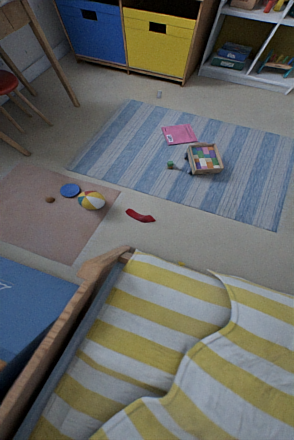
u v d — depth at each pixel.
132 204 0.776
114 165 0.848
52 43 1.094
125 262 0.403
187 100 1.042
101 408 0.255
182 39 0.841
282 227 0.744
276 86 1.056
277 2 0.774
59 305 0.438
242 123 0.976
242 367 0.251
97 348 0.260
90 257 0.685
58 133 0.927
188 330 0.294
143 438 0.223
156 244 0.709
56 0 0.848
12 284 0.466
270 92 1.082
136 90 1.069
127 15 0.817
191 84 1.100
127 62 1.043
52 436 0.245
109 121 0.960
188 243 0.713
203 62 1.044
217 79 1.123
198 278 0.371
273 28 0.860
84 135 0.925
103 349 0.259
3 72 0.693
